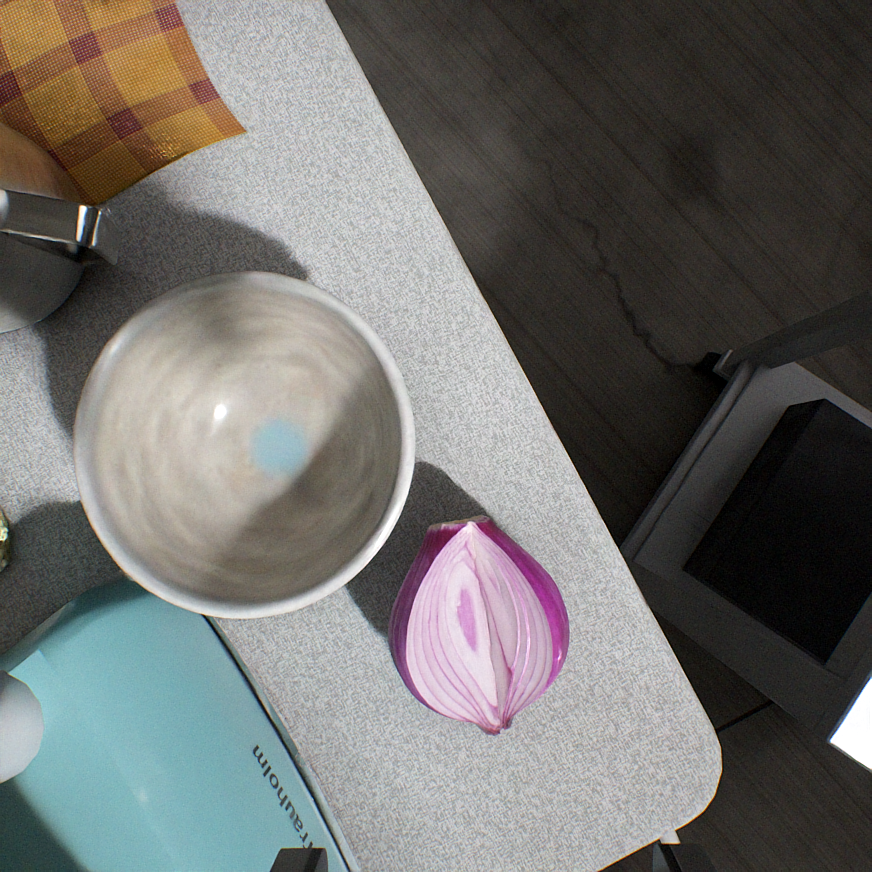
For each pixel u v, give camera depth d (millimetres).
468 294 343
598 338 1220
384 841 332
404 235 344
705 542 961
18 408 346
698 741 330
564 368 1219
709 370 1171
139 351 283
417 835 332
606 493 1208
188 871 260
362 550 267
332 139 347
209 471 320
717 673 1190
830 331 791
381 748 334
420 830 332
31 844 261
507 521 337
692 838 1180
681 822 331
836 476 884
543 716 332
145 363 288
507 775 332
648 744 331
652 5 1243
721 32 1237
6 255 279
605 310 1222
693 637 613
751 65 1234
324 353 306
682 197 1227
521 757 332
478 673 292
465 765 332
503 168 1237
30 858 261
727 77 1234
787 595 879
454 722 333
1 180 268
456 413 340
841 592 877
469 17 1251
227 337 303
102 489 277
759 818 1178
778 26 1235
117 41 351
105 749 262
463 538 293
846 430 886
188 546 294
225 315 291
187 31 352
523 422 339
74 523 342
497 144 1240
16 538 343
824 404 888
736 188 1225
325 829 322
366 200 345
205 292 276
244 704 314
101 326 346
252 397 324
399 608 286
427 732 334
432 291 343
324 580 268
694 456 1004
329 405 321
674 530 986
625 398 1214
